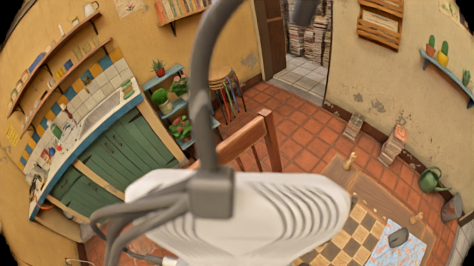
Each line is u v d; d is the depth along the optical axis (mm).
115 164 1049
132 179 1231
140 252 1028
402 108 878
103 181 1022
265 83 2302
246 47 1874
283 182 54
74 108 926
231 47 1747
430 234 189
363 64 1016
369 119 1274
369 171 1131
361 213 384
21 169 458
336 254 329
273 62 2271
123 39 974
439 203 566
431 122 629
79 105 955
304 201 50
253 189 51
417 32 401
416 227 251
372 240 312
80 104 959
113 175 1073
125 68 1133
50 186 579
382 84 957
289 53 2956
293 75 2334
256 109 1946
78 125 900
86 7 486
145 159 1236
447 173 514
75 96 887
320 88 2009
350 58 1092
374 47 827
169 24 1169
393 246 253
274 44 2076
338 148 1368
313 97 1907
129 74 1191
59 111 801
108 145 943
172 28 1208
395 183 963
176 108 1383
